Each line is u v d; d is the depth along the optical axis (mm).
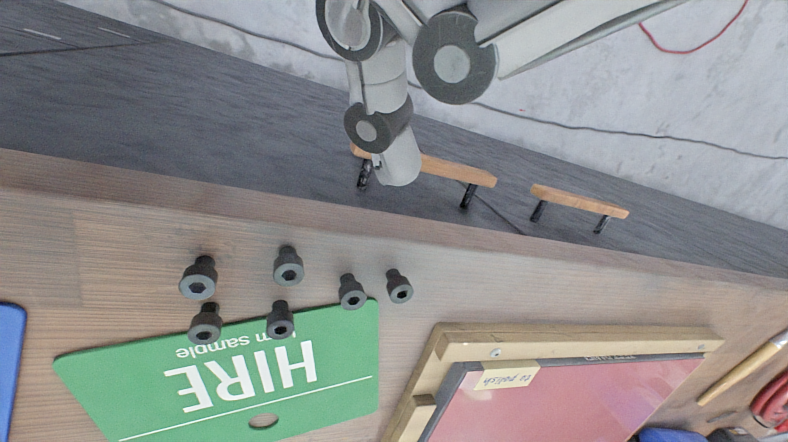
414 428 235
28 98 219
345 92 972
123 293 141
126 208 125
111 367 154
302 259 160
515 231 300
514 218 338
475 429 256
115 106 258
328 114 538
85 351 147
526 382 242
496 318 231
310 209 169
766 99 1607
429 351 216
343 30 76
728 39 1356
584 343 249
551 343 234
